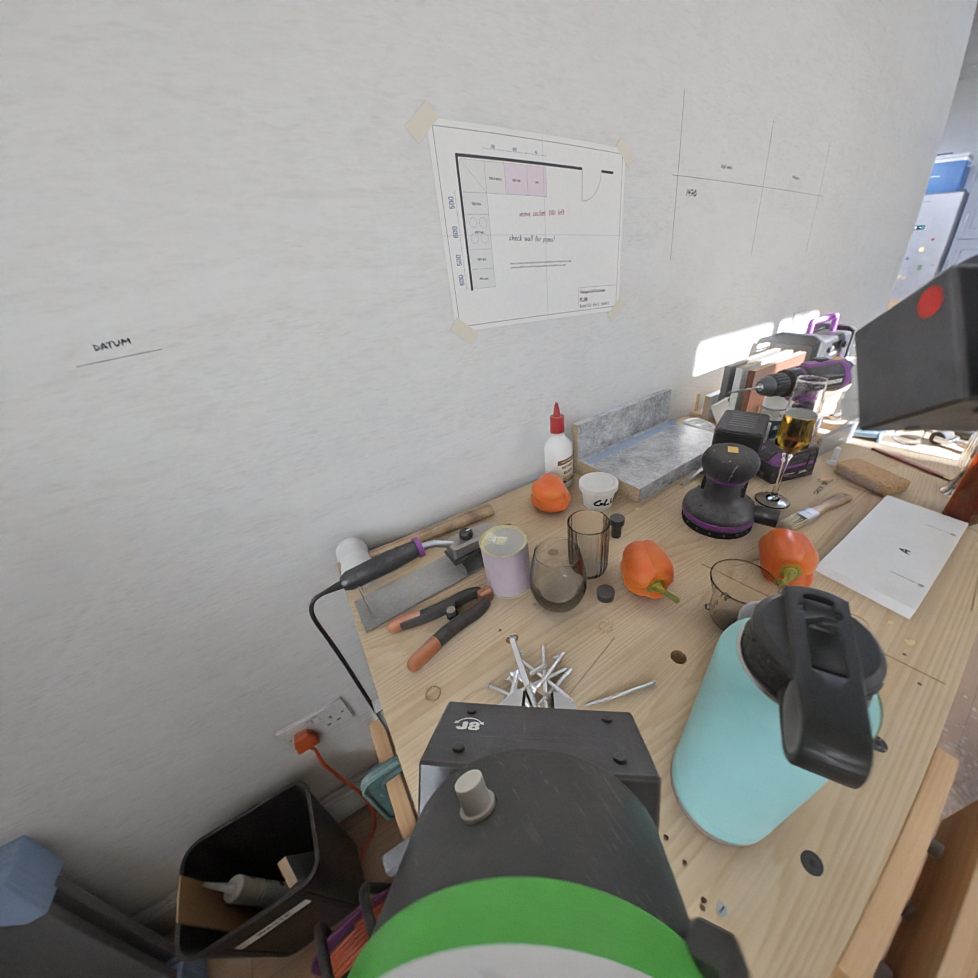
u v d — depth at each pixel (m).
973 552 0.522
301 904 0.650
